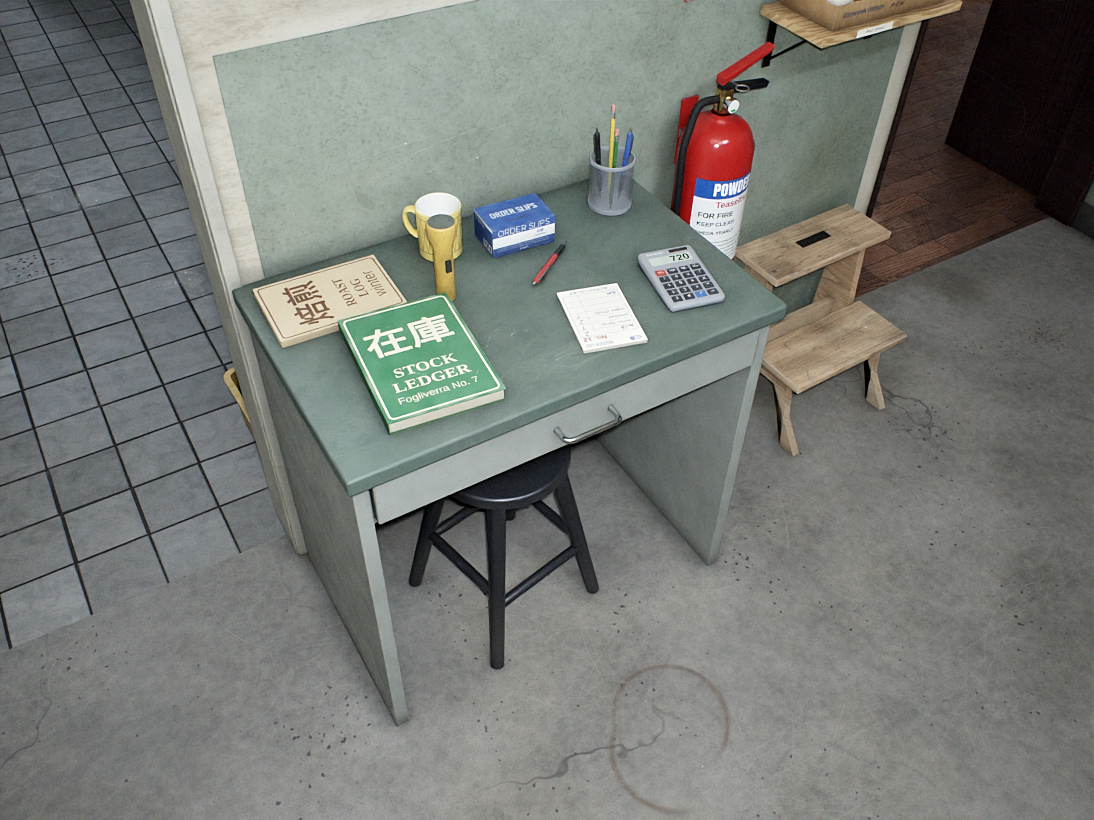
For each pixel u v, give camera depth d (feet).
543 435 4.840
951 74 12.576
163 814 5.534
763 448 7.700
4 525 7.000
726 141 5.852
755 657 6.343
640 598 6.656
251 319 5.032
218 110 4.600
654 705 6.083
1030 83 10.072
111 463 7.449
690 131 5.838
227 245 5.026
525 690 6.139
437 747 5.855
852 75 6.840
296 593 6.628
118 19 13.289
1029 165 10.419
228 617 6.481
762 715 6.049
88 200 10.060
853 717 6.052
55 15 13.329
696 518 6.745
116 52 12.561
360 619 5.650
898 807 5.649
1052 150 10.125
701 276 5.283
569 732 5.942
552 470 5.599
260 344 4.982
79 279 9.098
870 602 6.670
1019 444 7.789
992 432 7.881
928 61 12.840
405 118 5.157
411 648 6.340
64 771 5.702
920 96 12.113
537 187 5.943
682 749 5.878
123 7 13.571
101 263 9.284
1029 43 9.925
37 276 9.114
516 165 5.750
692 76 6.049
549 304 5.172
